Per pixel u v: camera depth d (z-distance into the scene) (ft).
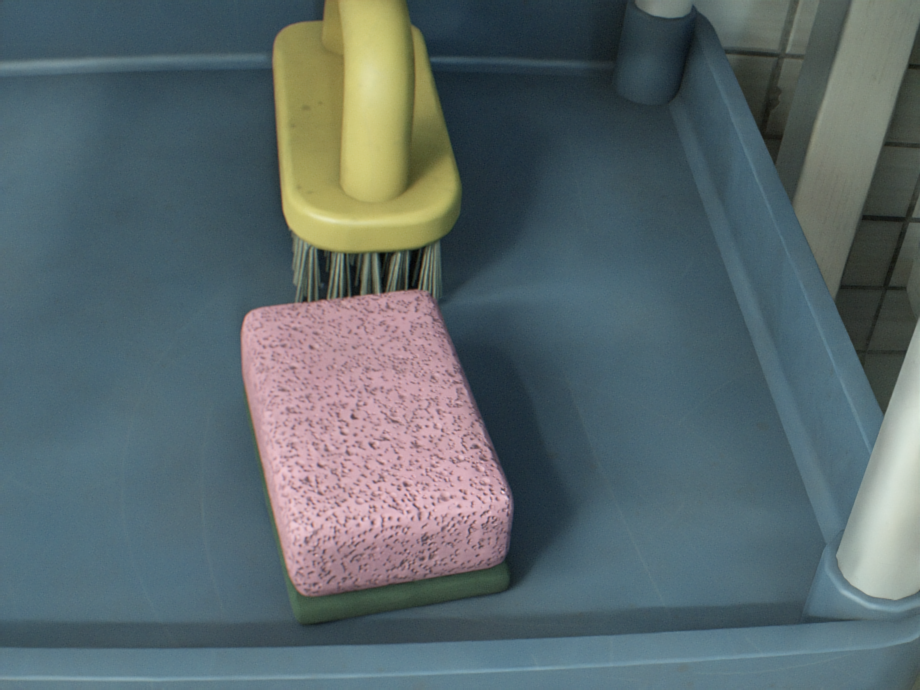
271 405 1.270
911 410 1.156
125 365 1.423
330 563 1.207
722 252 1.861
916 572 1.270
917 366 1.137
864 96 2.154
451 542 1.263
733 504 1.523
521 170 1.890
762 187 1.772
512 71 2.079
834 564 1.295
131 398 1.390
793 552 1.494
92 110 1.752
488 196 1.826
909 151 2.619
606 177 1.927
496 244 1.754
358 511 1.205
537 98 2.040
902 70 2.141
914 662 1.322
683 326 1.727
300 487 1.204
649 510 1.484
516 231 1.784
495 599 1.340
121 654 1.022
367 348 1.359
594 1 2.060
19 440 1.297
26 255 1.502
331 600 1.247
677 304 1.756
